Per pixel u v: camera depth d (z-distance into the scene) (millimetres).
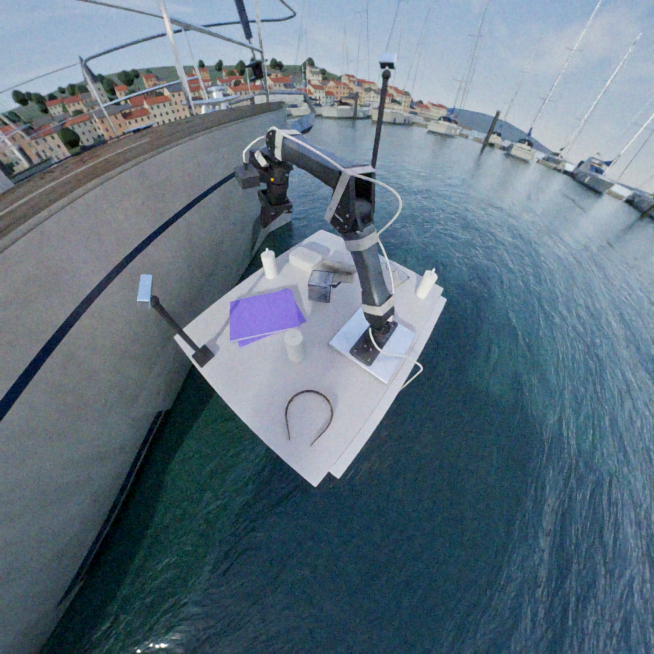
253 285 774
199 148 570
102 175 316
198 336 647
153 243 574
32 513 294
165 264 682
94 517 546
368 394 543
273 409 522
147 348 730
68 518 408
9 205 183
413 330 657
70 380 392
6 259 201
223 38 479
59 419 368
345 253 882
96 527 571
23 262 229
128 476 794
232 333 631
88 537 523
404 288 764
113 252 433
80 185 280
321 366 591
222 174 796
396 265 842
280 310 680
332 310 702
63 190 254
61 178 242
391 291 754
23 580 254
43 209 234
